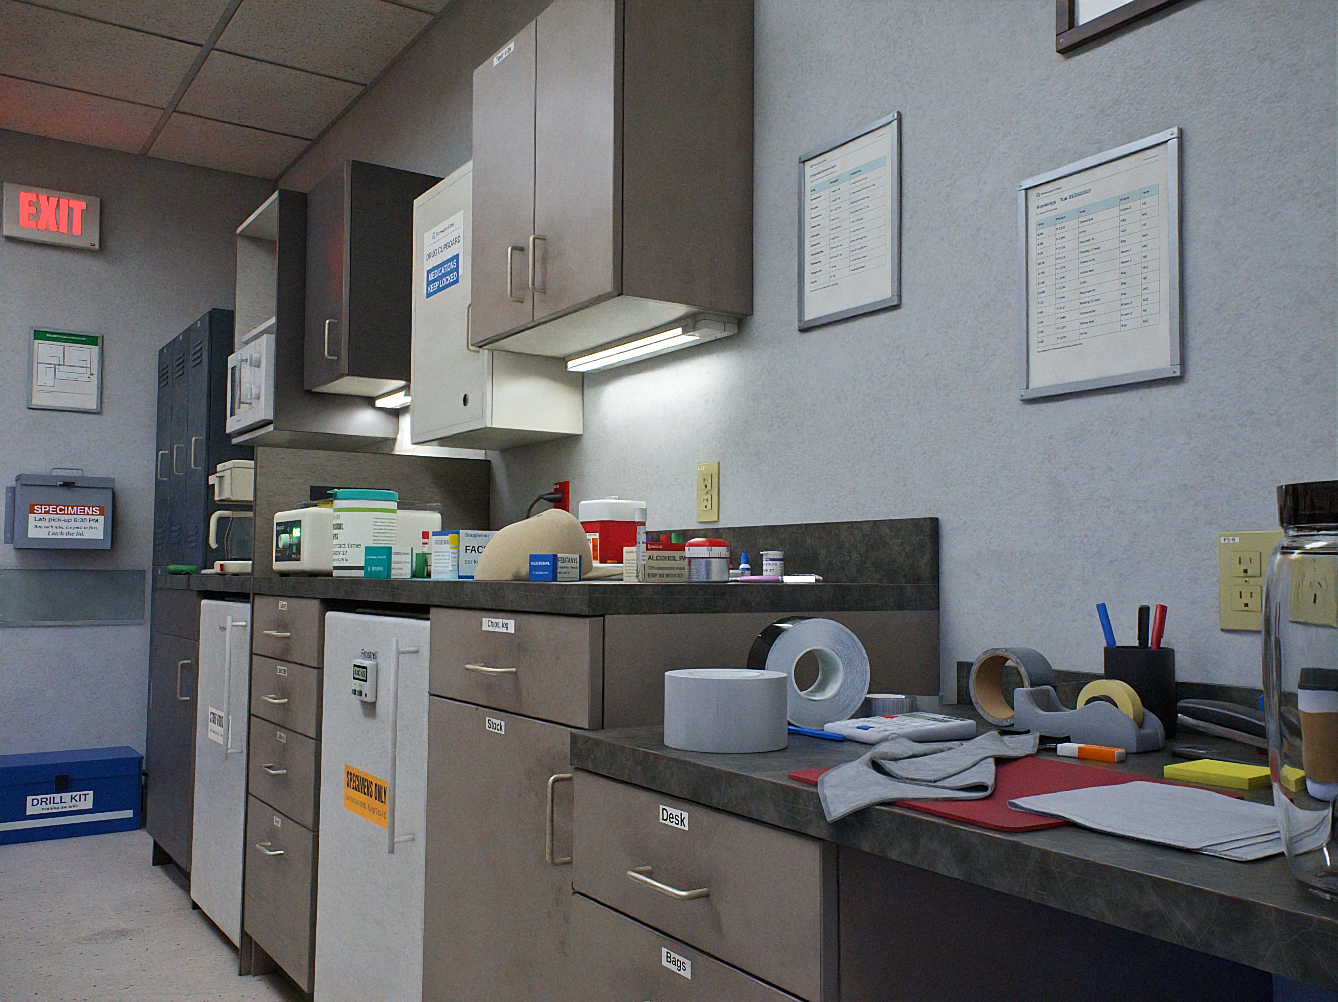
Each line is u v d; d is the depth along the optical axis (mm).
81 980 2735
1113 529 1534
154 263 4752
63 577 4526
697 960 1156
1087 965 1182
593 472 2680
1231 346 1410
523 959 1574
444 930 1796
